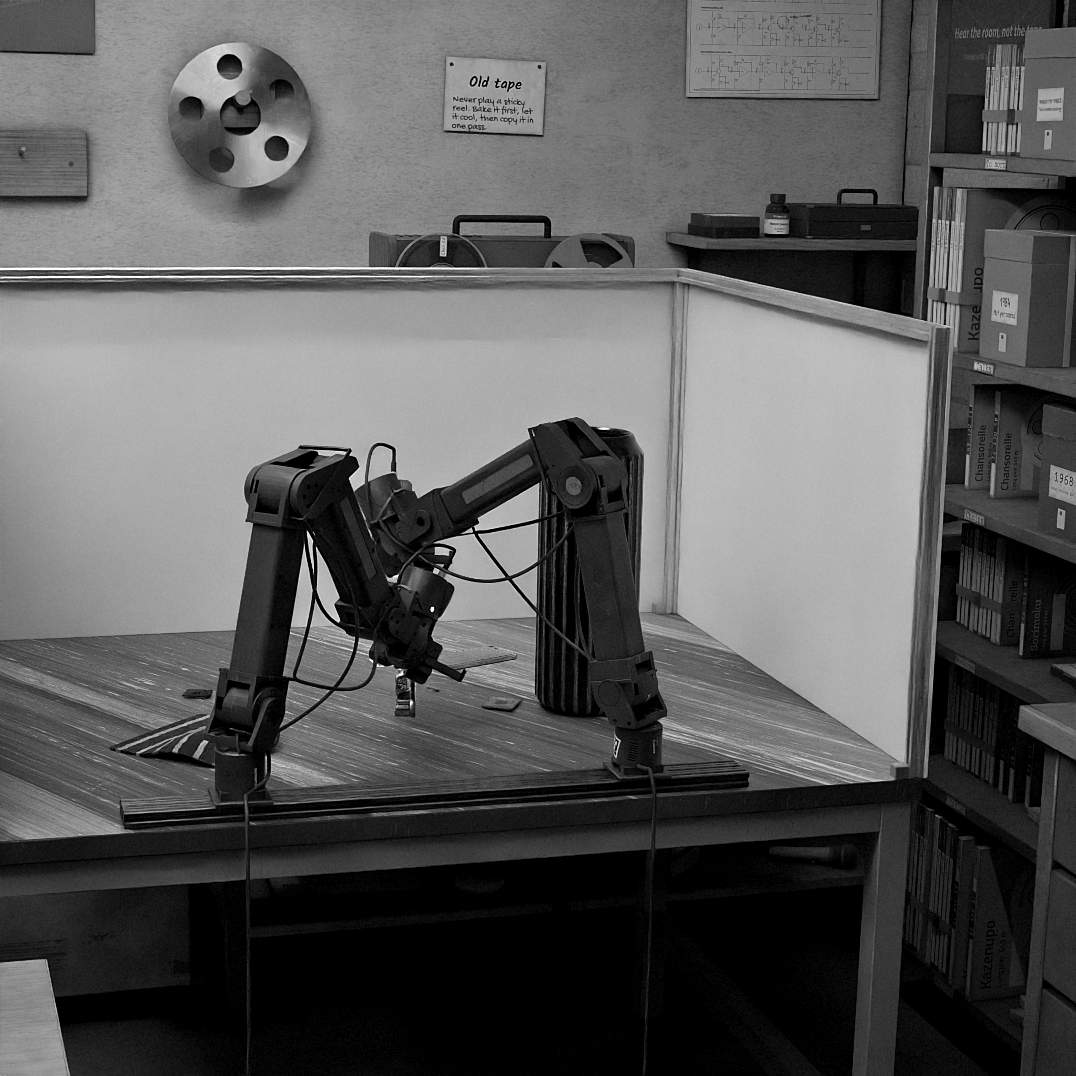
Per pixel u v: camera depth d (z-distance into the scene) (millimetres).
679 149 4309
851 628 3031
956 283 3630
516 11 4161
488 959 4130
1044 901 2817
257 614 2586
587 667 3053
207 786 2723
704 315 3551
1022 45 3554
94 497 3429
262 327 3452
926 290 3738
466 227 4215
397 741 2937
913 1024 3872
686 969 3580
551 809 2687
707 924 4335
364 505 2900
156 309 3399
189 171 4040
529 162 4226
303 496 2582
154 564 3476
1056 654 3637
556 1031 3812
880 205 4300
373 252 4069
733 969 4108
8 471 3383
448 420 3567
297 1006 3891
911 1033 3834
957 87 4209
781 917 4382
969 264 3612
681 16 4258
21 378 3361
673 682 3276
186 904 3751
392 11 4092
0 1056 1816
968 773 3825
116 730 2955
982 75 4111
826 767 2864
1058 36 3305
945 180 4287
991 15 4068
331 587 3566
